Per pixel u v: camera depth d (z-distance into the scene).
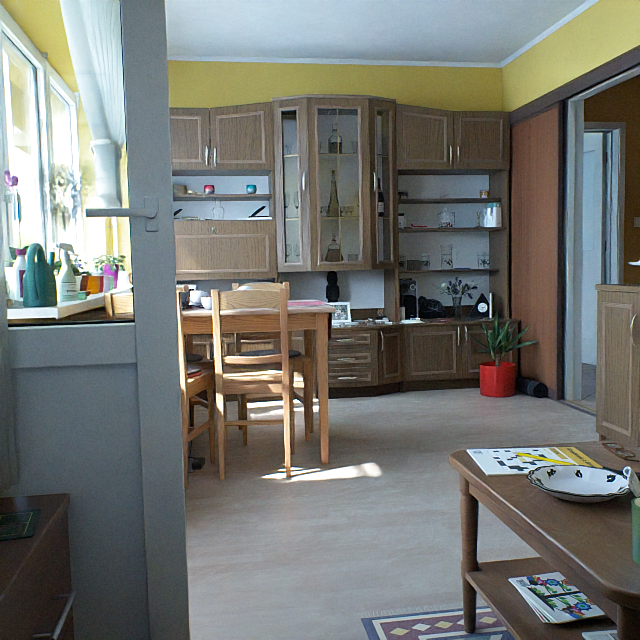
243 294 2.970
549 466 1.513
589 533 1.211
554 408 4.353
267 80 5.156
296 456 3.397
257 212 4.953
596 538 1.189
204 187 4.848
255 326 3.157
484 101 5.426
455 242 5.465
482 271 5.519
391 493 2.823
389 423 4.047
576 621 1.466
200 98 5.091
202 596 1.979
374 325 4.834
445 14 4.306
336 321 5.098
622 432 3.220
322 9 4.175
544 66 4.739
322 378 3.212
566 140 4.461
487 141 5.075
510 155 5.162
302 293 5.308
